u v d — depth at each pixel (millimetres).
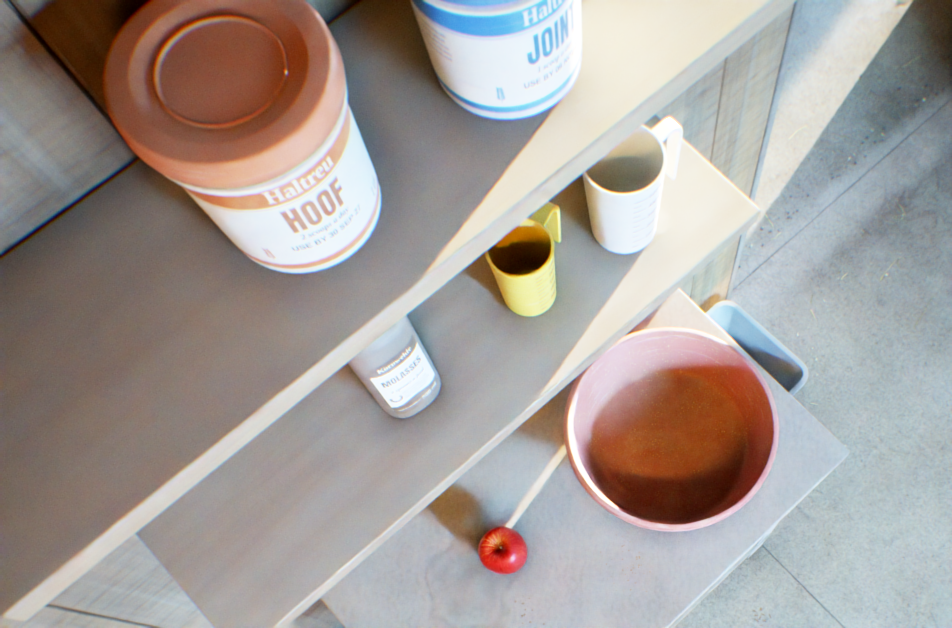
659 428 1303
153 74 459
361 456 873
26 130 522
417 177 587
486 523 1270
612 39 616
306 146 459
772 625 1963
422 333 907
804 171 2255
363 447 876
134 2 511
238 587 839
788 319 2150
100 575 930
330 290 565
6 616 512
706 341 1249
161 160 446
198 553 847
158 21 465
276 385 548
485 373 897
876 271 2186
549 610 1240
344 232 547
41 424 540
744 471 1280
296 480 866
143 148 446
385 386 795
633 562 1259
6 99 500
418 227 577
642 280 926
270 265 559
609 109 602
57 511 526
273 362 552
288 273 568
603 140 600
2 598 513
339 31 615
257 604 835
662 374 1323
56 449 536
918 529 2022
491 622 1235
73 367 550
